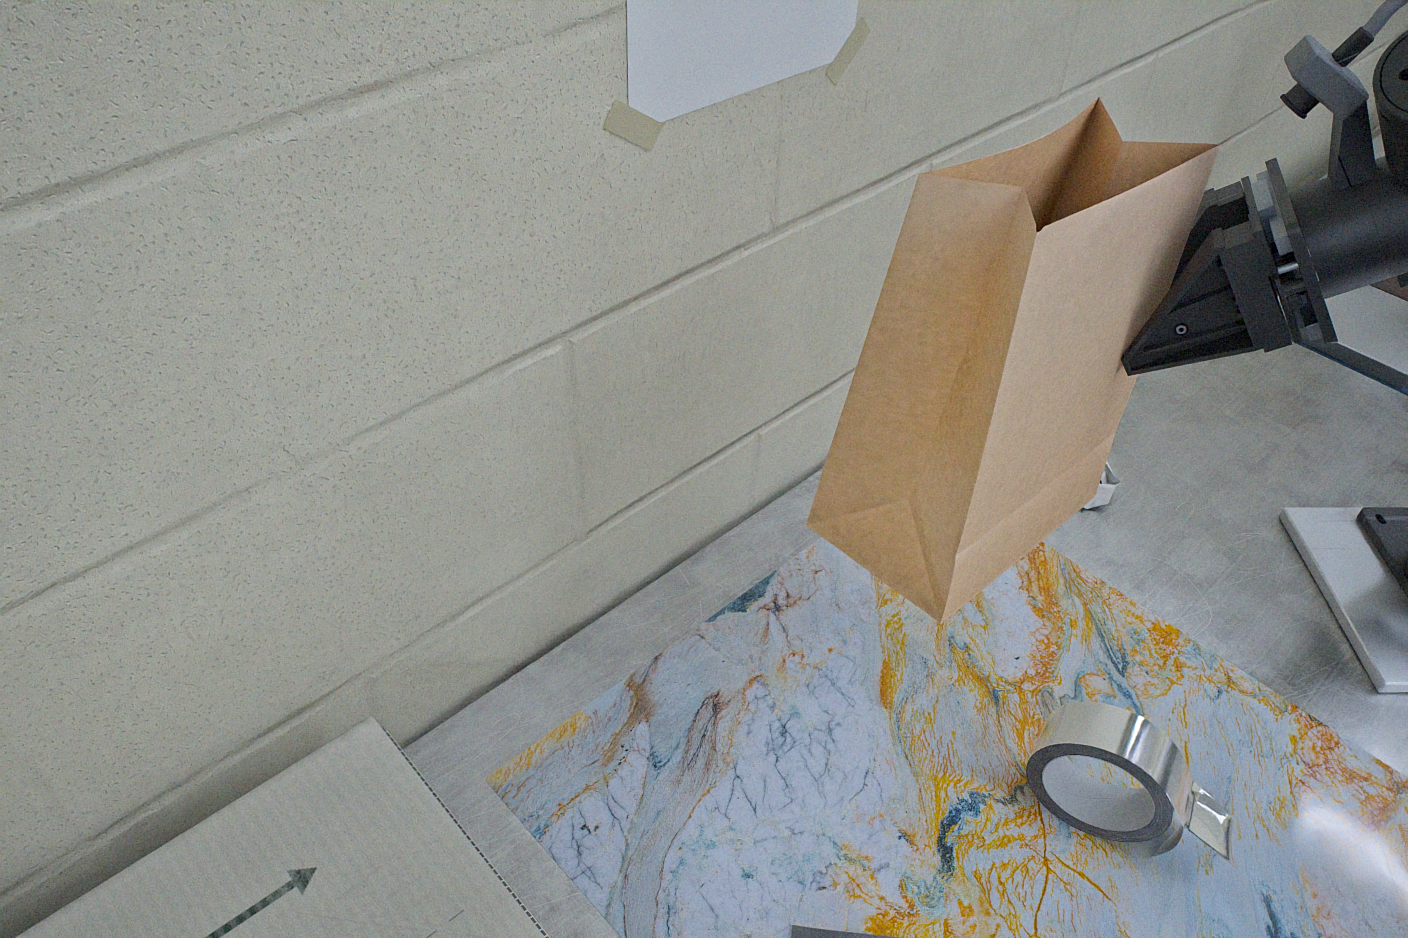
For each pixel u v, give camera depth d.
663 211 0.727
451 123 0.574
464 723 0.836
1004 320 0.509
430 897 0.597
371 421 0.644
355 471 0.656
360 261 0.579
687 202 0.739
